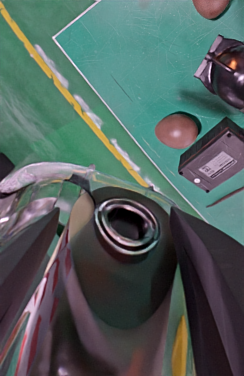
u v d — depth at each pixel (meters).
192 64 0.374
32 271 0.078
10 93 1.510
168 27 0.361
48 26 1.282
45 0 1.233
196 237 0.074
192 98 0.395
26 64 1.399
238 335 0.057
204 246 0.069
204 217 0.491
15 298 0.073
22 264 0.070
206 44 0.359
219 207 0.472
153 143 0.441
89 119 1.448
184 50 0.369
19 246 0.071
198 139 0.420
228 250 0.068
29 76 1.425
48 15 1.259
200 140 0.412
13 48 1.379
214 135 0.382
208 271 0.067
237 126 0.389
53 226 0.085
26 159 1.721
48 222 0.080
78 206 0.098
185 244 0.081
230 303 0.058
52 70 1.376
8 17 1.312
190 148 0.421
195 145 0.415
